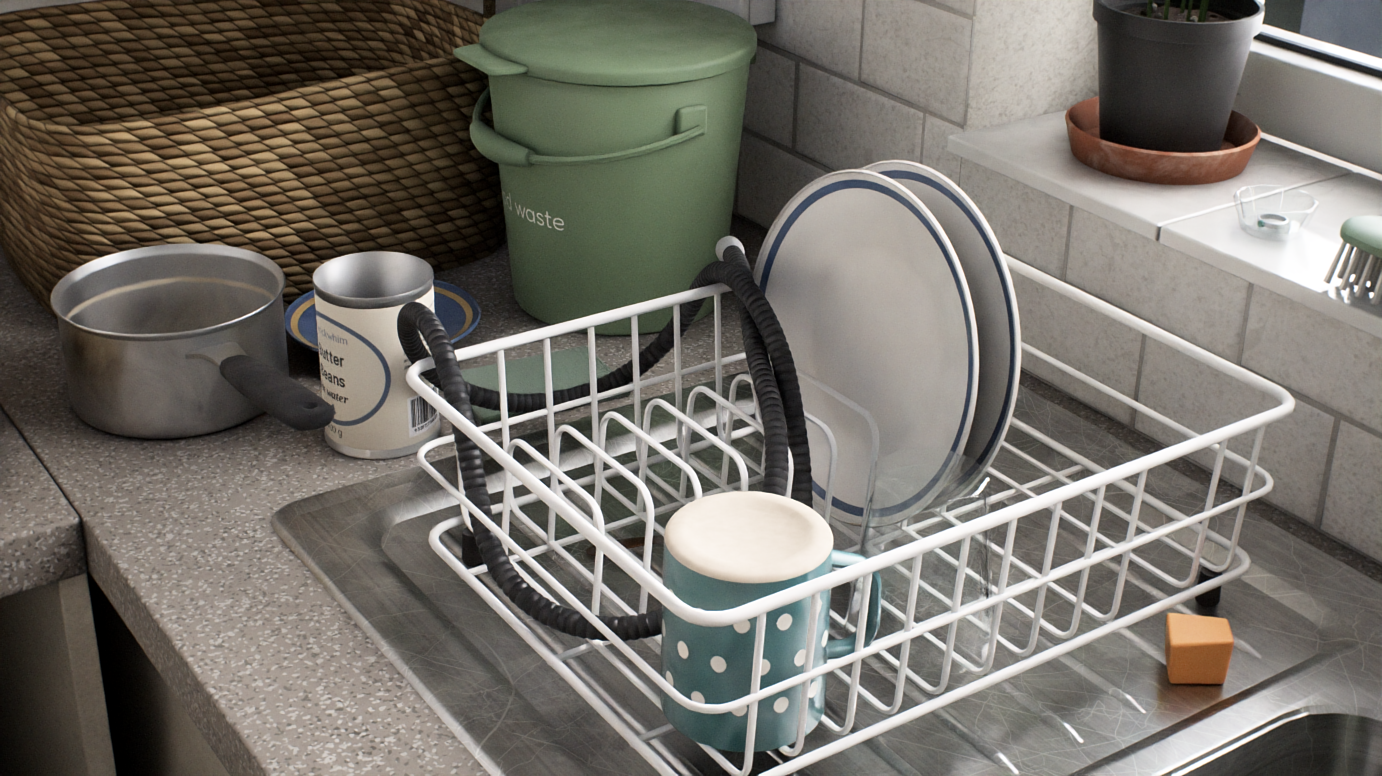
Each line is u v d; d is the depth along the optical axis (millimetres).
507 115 1283
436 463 1146
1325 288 1043
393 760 888
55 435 1177
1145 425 1199
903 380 1024
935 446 997
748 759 838
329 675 950
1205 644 955
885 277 1030
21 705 1314
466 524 1048
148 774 1284
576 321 1054
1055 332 1251
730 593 830
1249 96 1287
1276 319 1088
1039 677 968
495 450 914
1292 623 1019
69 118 1492
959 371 975
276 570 1039
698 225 1309
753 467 1117
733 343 1323
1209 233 1116
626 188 1268
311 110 1303
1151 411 1077
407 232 1393
